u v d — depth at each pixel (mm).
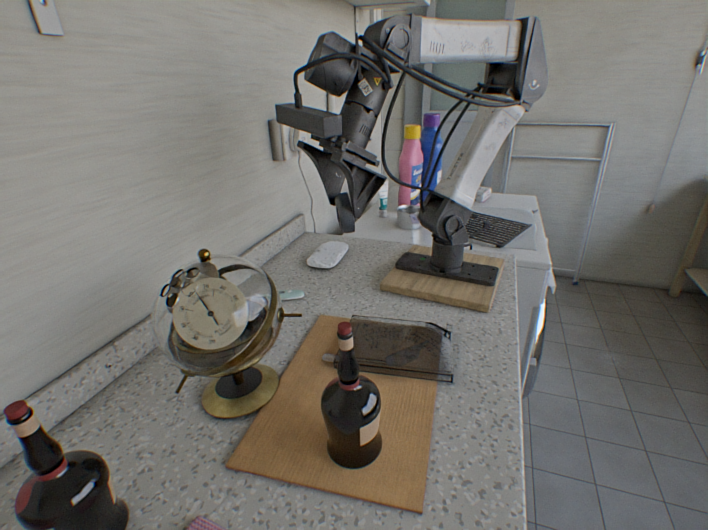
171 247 618
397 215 1132
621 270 2496
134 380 534
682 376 1755
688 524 1182
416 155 1186
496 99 608
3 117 388
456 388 510
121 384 527
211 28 639
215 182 696
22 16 392
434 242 745
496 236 1020
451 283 733
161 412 481
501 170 2465
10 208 404
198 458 422
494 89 675
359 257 885
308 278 796
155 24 539
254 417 472
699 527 1174
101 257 507
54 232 448
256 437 440
